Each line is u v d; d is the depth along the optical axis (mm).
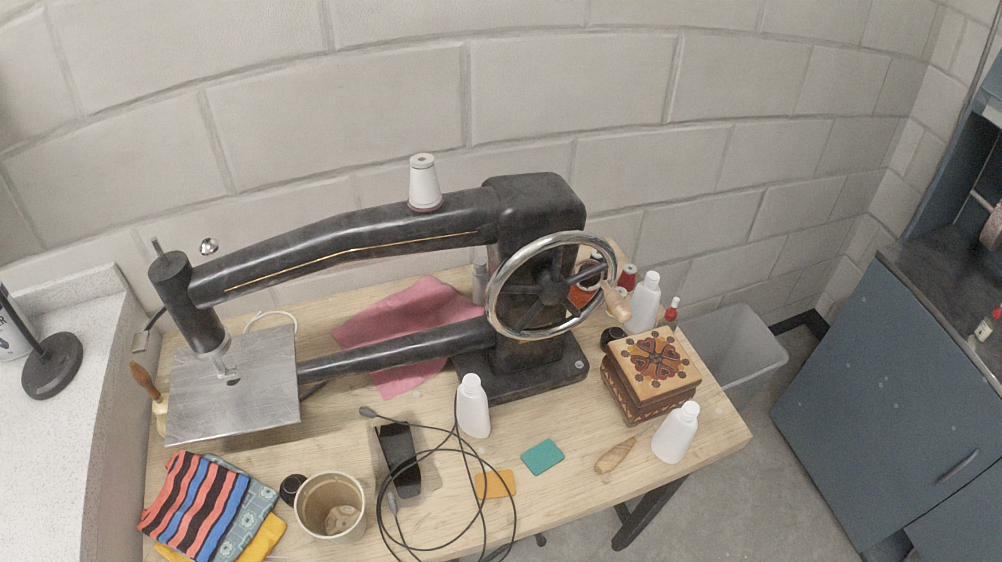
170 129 616
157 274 472
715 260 1297
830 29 859
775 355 1334
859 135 1146
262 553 552
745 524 1275
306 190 775
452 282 960
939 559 784
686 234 1175
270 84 635
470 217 553
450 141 804
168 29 521
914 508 888
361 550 584
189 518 557
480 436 710
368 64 668
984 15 780
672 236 1161
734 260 1332
